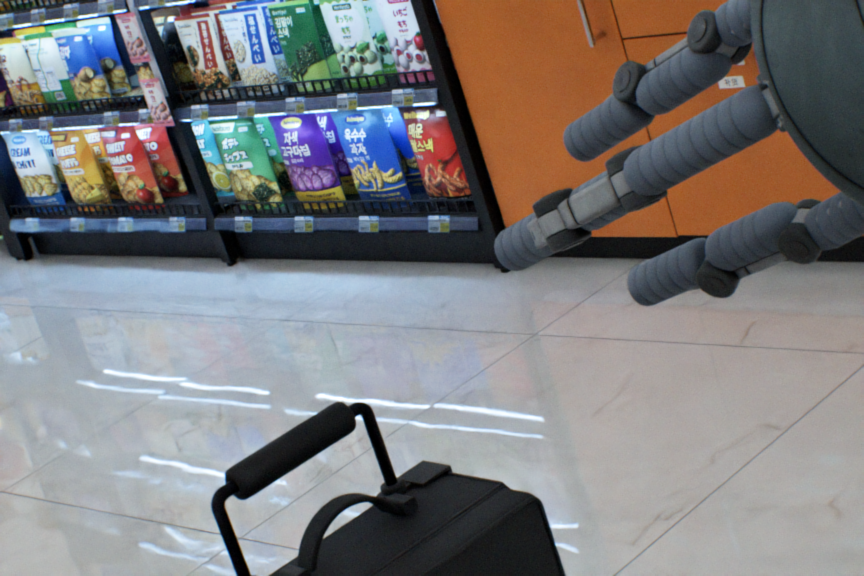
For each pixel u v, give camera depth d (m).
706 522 2.875
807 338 3.399
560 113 3.931
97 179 5.338
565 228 0.643
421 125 4.276
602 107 0.695
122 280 5.172
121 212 5.285
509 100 4.017
